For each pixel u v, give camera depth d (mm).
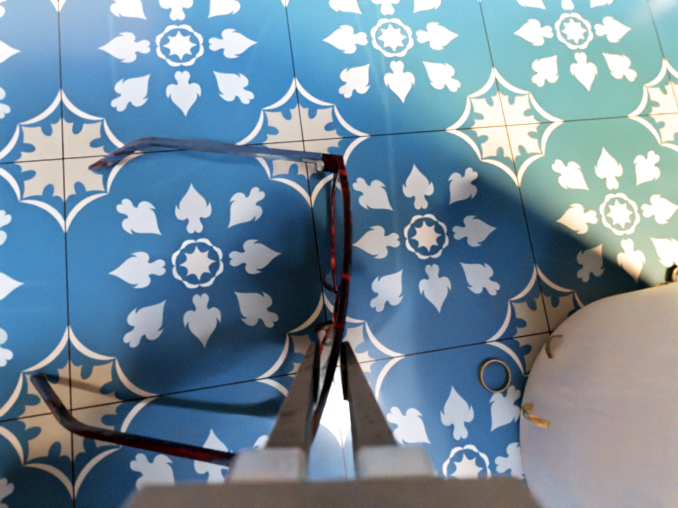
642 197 233
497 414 200
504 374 204
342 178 158
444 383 199
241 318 192
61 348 180
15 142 192
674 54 254
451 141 223
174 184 199
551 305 214
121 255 190
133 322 185
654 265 226
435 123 223
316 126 214
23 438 172
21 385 175
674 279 222
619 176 233
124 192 195
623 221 229
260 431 185
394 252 208
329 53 222
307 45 221
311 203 206
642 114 243
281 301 196
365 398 108
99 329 183
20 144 192
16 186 189
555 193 226
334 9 227
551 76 239
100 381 179
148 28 211
